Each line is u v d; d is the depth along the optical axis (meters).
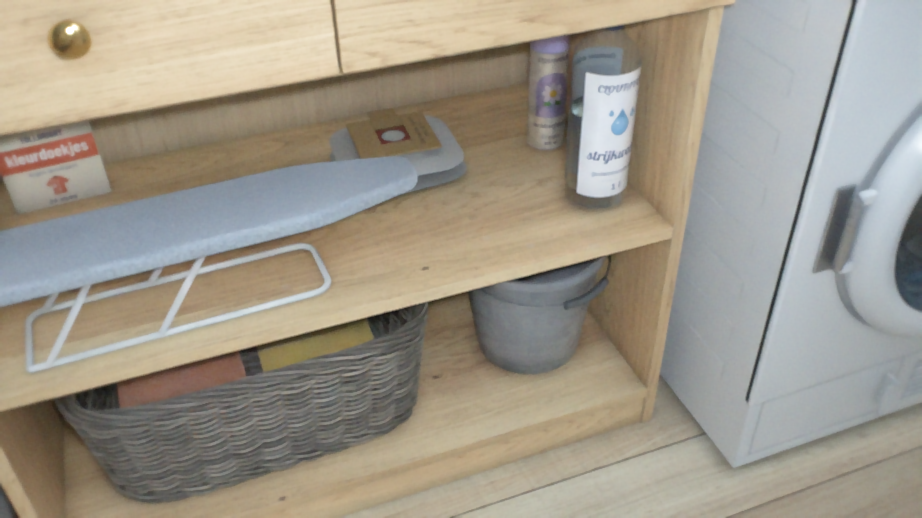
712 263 1.191
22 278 0.875
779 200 1.023
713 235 1.175
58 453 1.204
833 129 0.920
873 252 1.013
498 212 1.162
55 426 1.226
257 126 1.335
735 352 1.192
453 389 1.322
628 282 1.291
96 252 0.908
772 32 0.965
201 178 1.243
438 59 1.380
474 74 1.419
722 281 1.178
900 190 0.963
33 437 1.092
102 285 1.055
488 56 1.409
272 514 1.179
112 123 1.251
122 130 1.262
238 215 0.957
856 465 1.292
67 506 1.166
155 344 0.970
